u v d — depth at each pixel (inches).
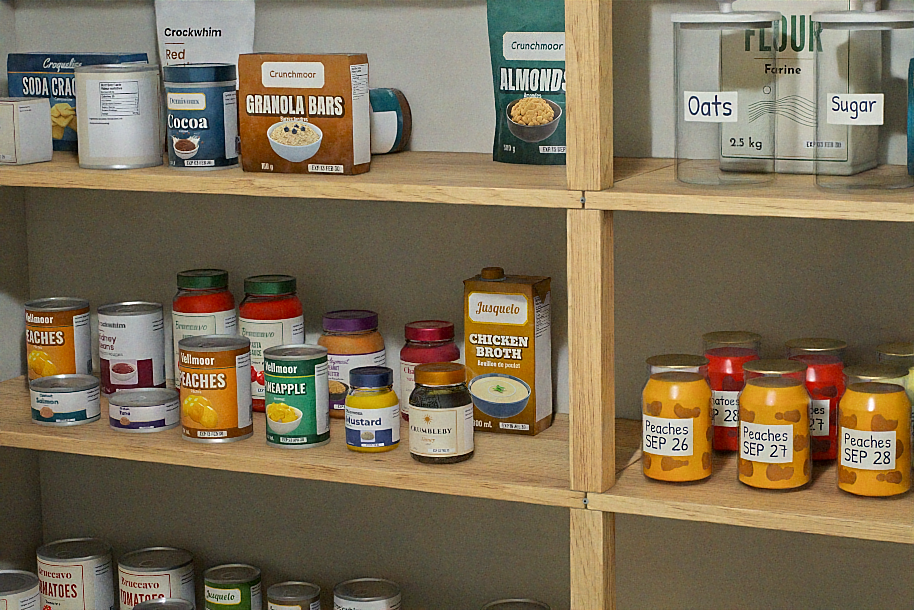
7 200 111.92
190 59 102.16
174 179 92.71
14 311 113.01
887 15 79.66
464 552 104.70
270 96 92.47
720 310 96.61
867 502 83.85
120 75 95.16
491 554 104.04
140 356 105.62
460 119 100.91
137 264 110.67
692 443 86.38
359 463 91.78
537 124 94.05
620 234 98.20
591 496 86.16
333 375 100.07
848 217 79.46
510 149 95.16
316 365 94.37
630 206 83.32
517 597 103.78
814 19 81.51
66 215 112.20
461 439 91.28
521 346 95.72
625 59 96.68
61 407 99.95
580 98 83.52
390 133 98.98
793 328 95.19
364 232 104.27
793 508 83.17
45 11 110.65
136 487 113.06
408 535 105.98
